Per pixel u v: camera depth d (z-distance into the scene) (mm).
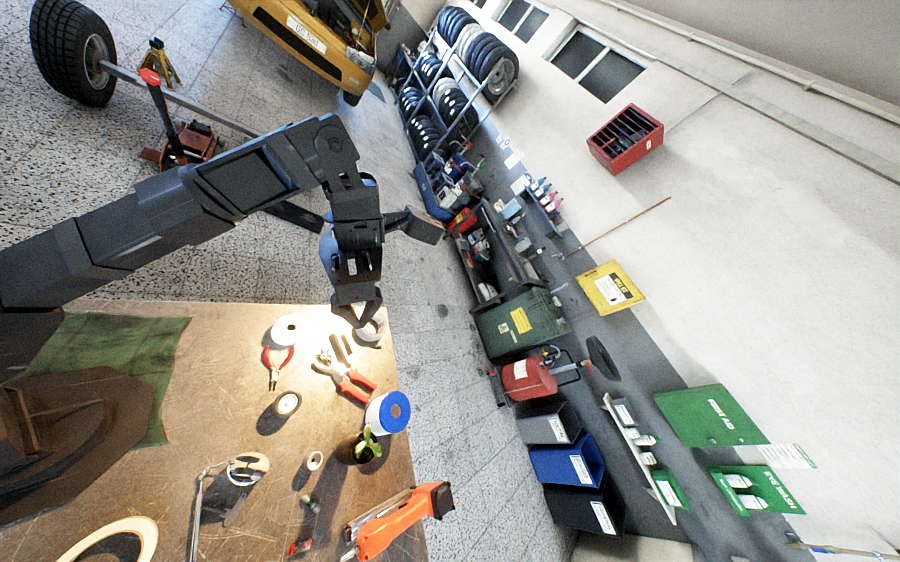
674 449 1808
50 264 141
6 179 933
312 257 1717
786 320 1530
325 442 563
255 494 447
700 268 1847
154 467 388
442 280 2785
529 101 3300
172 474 397
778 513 1451
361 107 3954
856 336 1353
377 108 4493
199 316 528
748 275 1670
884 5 1177
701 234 1871
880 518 1235
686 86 2072
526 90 3367
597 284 2175
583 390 2307
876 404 1285
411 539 578
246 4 2064
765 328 1585
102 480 353
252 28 2875
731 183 1793
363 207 200
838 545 1304
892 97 1358
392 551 541
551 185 2769
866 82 1407
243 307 595
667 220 2034
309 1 2372
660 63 2238
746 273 1678
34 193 964
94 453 354
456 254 3437
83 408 332
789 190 1595
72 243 143
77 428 321
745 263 1687
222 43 2321
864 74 1393
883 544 1221
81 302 427
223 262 1303
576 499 1855
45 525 310
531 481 2030
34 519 308
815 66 1559
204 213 152
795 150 1601
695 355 1799
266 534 431
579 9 2942
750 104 1763
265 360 561
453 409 1863
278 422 524
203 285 1186
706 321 1784
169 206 149
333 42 2392
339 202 187
